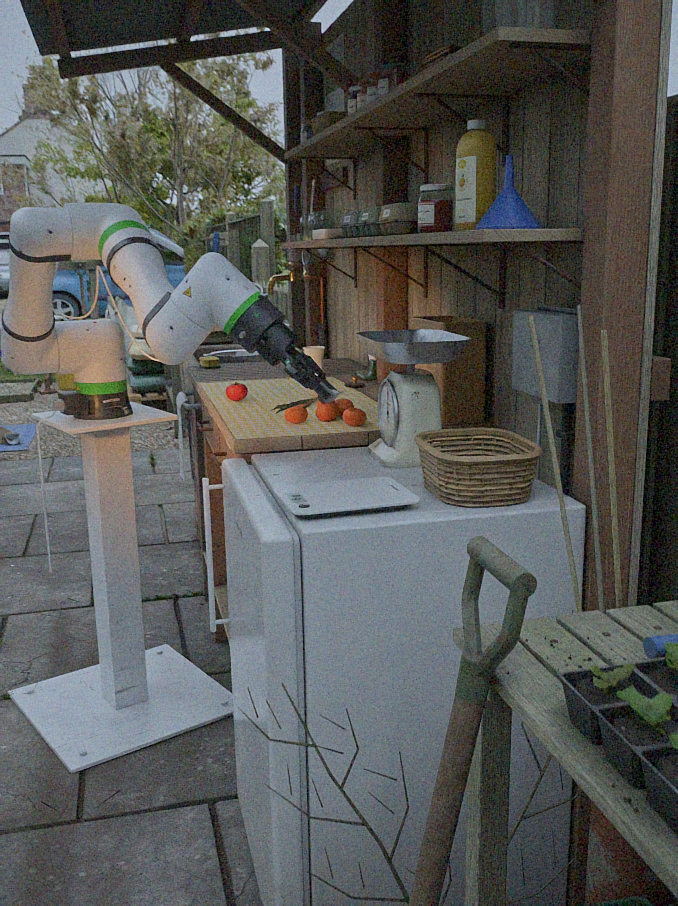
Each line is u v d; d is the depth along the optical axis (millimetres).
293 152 2881
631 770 809
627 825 768
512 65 1524
